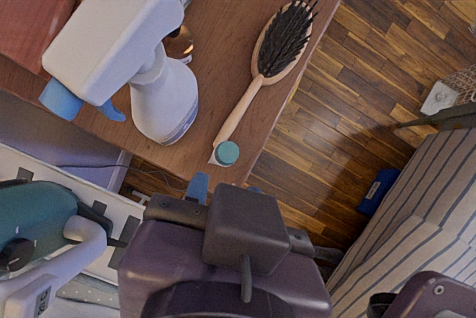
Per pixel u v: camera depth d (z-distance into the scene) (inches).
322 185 49.27
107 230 13.22
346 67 43.16
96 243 10.87
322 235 52.69
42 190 11.11
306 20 10.95
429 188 33.84
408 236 32.90
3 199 9.10
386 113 46.02
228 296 2.65
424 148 37.20
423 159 36.55
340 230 52.59
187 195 5.12
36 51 8.51
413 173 37.25
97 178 34.88
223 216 3.03
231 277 3.25
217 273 3.23
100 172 34.94
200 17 11.16
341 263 42.86
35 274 7.31
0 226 8.18
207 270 3.23
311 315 3.35
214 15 11.18
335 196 50.19
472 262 29.97
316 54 42.15
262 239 2.92
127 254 3.13
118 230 13.95
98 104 4.43
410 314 3.57
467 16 42.17
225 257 3.16
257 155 13.24
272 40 11.04
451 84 45.35
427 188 34.09
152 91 5.96
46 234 10.59
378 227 38.68
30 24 8.27
